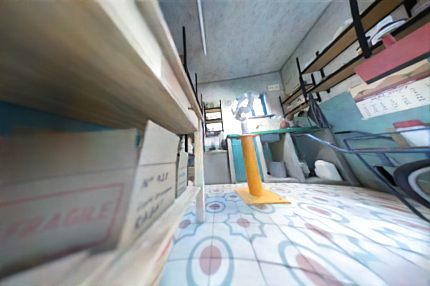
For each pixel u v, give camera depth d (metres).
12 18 0.207
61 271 0.186
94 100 0.370
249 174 1.025
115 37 0.204
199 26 1.593
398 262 0.511
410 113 1.110
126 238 0.246
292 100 2.086
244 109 1.104
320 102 1.641
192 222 0.649
